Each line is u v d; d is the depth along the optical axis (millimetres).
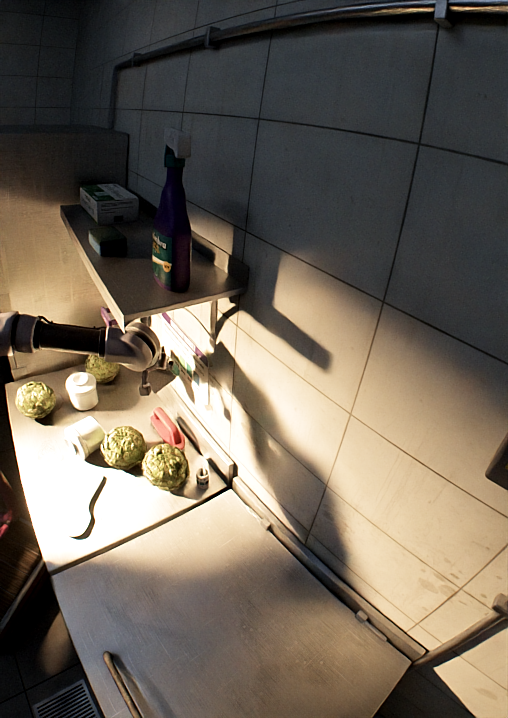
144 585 510
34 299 977
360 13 385
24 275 934
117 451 767
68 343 606
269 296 612
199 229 764
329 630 482
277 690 361
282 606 525
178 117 790
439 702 398
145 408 1034
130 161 1070
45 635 701
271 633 466
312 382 560
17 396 822
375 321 458
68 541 556
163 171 877
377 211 437
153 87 892
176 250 556
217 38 610
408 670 429
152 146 920
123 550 571
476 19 308
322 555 611
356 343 485
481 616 347
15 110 1719
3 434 1486
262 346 647
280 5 509
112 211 846
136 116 1004
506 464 275
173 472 756
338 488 547
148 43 910
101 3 1353
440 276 385
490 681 323
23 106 1748
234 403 760
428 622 419
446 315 384
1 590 696
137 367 680
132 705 275
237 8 590
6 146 790
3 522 840
